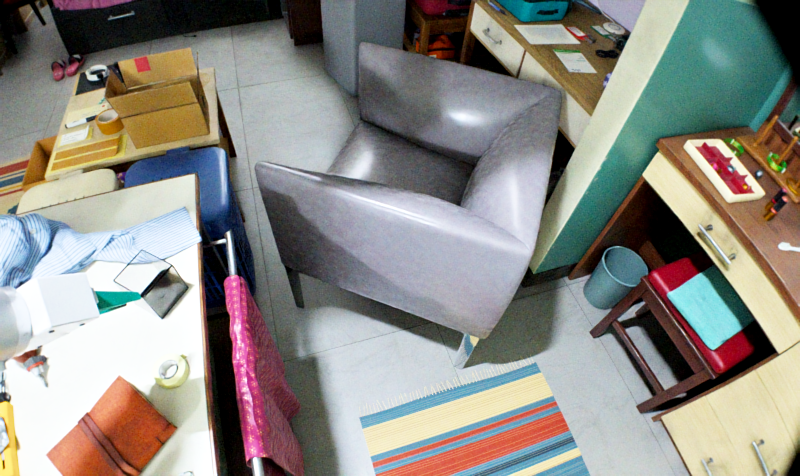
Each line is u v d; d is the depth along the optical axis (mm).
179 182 893
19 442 562
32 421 584
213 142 1398
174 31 2755
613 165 1108
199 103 1304
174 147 1365
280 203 1021
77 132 1409
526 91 1192
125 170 1394
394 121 1376
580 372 1432
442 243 897
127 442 551
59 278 366
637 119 970
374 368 1423
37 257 701
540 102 1171
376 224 934
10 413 578
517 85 1199
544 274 1578
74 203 852
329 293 1591
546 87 1192
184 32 2795
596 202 1249
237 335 779
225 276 1170
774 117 959
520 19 1458
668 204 1089
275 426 784
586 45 1383
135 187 882
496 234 853
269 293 1583
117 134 1406
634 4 1445
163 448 578
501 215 930
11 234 638
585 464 1249
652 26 810
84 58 2612
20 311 336
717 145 1039
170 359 640
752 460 922
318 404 1346
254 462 656
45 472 542
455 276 969
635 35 862
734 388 973
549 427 1315
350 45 2082
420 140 1367
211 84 1591
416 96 1278
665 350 1485
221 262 1129
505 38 1493
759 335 1040
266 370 857
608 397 1379
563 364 1449
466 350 1295
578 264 1581
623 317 1565
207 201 1158
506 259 861
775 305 827
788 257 828
